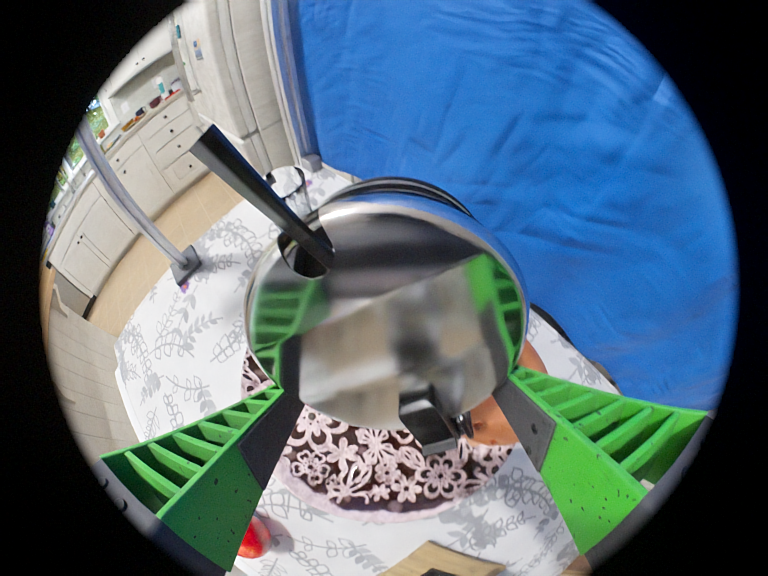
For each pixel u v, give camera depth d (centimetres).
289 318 5.7
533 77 11.8
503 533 16.9
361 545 16.9
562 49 7.9
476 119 18.4
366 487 20.2
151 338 26.6
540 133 15.8
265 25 16.2
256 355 6.4
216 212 140.9
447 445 7.4
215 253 34.0
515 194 22.8
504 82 13.7
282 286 5.3
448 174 26.3
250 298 5.5
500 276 5.1
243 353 27.3
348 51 20.7
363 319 5.6
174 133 105.2
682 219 8.3
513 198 23.3
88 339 43.0
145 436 18.8
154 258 123.4
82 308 81.5
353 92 26.4
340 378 7.0
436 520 18.9
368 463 21.9
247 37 30.6
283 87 27.0
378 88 23.9
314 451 22.0
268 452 5.8
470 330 6.0
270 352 6.3
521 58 10.8
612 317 20.9
